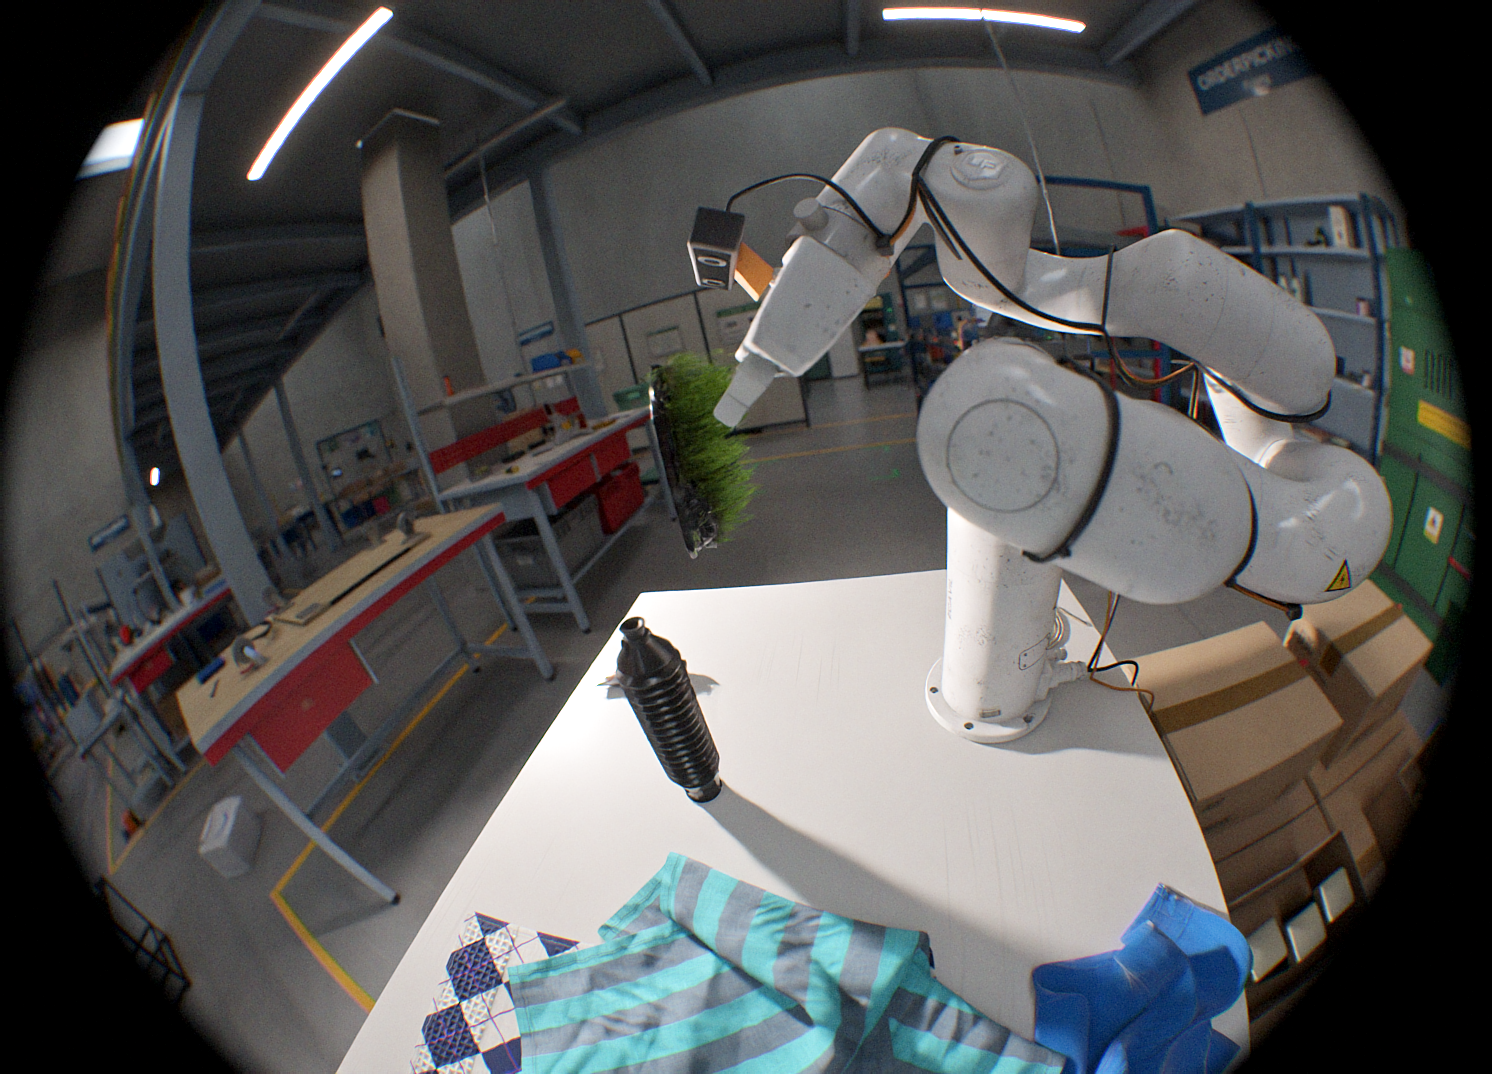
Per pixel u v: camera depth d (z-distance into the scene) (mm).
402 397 1781
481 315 11500
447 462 2045
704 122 8112
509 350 11828
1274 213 821
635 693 276
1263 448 189
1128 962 94
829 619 539
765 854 277
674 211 9328
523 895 255
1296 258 836
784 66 2231
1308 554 115
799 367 219
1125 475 145
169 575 2374
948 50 1853
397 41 874
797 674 462
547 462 1918
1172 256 150
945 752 322
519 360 11905
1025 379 163
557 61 1790
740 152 8362
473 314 11532
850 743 361
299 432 9620
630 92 2473
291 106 791
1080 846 198
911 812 280
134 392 1758
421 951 188
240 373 3996
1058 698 326
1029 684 301
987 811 257
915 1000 139
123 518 3639
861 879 240
